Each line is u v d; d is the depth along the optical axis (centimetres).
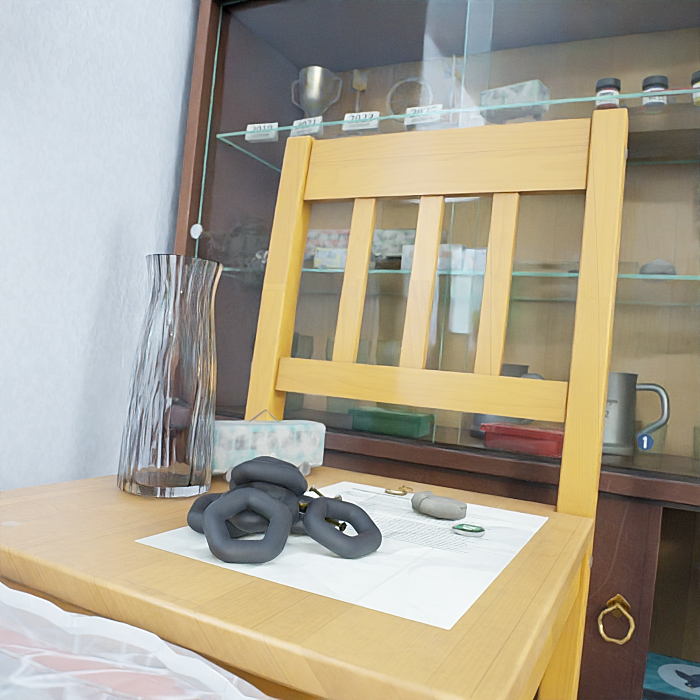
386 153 75.2
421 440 88.5
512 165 68.0
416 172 73.0
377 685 25.4
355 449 90.2
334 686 26.3
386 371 70.7
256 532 40.8
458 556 42.8
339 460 92.8
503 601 34.9
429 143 72.9
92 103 92.1
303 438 67.0
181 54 107.7
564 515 58.6
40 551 36.1
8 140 80.7
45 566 34.6
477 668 26.6
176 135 108.3
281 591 33.7
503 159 68.6
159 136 104.8
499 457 81.2
